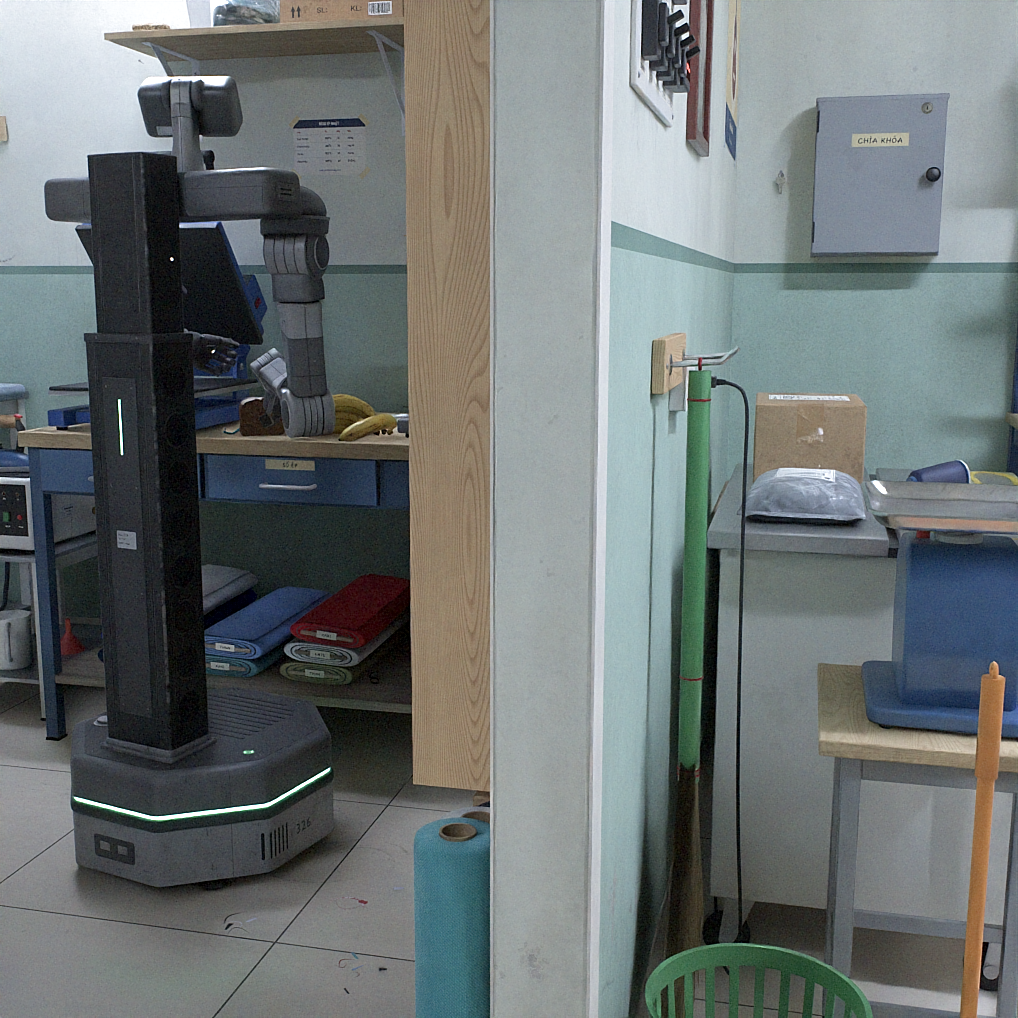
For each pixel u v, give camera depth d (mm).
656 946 1961
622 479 1386
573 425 1192
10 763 2967
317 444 2796
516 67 1147
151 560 2262
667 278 1732
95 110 3537
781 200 3136
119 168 2172
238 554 3668
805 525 1966
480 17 1187
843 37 3037
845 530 1926
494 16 1148
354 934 2182
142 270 2184
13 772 2911
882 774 1585
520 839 1279
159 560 2252
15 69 3575
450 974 1414
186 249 3048
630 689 1533
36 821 2644
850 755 1556
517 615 1238
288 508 3604
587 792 1255
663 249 1671
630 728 1549
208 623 3298
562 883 1276
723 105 2609
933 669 1580
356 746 3080
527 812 1272
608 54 1153
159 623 2276
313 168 3412
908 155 2945
